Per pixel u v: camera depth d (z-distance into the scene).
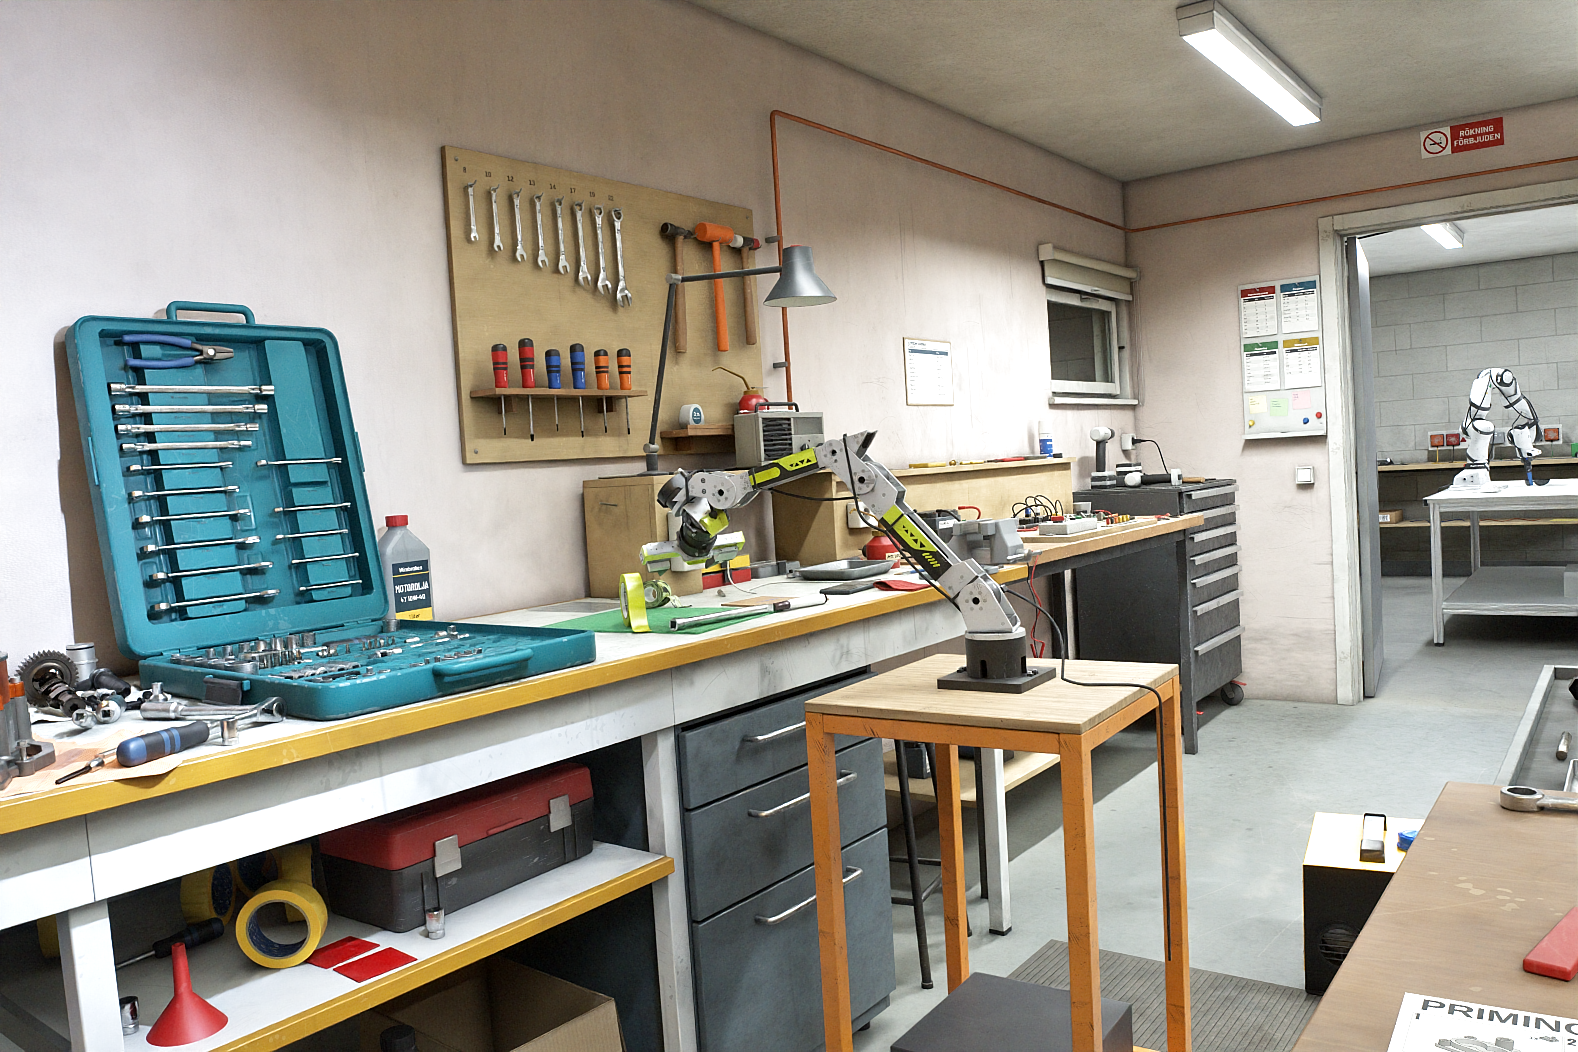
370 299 2.242
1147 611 4.607
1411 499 9.062
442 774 1.514
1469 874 0.691
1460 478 6.699
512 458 2.493
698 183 3.013
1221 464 5.190
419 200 2.335
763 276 3.221
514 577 2.512
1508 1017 0.517
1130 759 4.314
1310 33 3.472
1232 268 5.093
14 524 1.738
